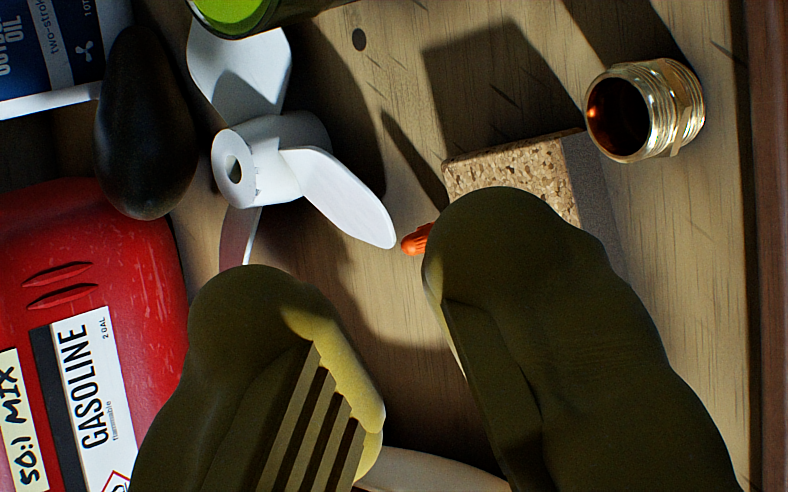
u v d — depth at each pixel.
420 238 0.498
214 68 0.579
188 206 0.702
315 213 0.601
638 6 0.413
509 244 0.138
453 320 0.139
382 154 0.547
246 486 0.132
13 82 0.644
